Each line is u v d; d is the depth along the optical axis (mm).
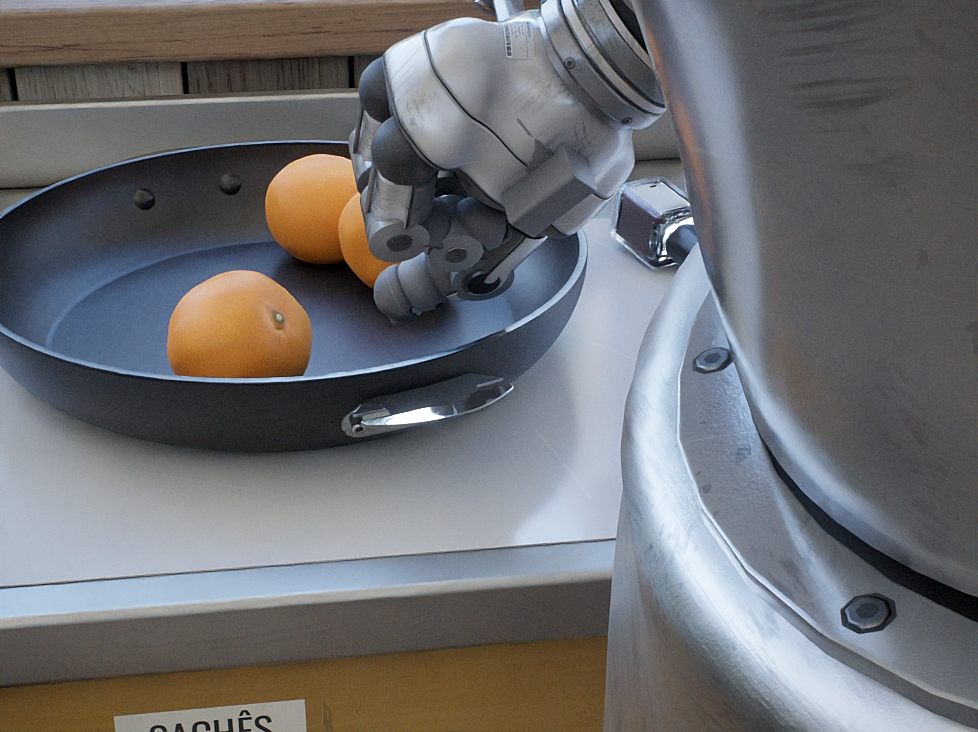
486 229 593
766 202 152
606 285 793
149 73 934
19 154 902
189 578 564
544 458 639
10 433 655
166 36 906
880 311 145
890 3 123
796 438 173
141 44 906
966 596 166
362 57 947
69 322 740
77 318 744
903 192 134
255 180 840
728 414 204
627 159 593
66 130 900
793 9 131
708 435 202
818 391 160
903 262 139
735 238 164
